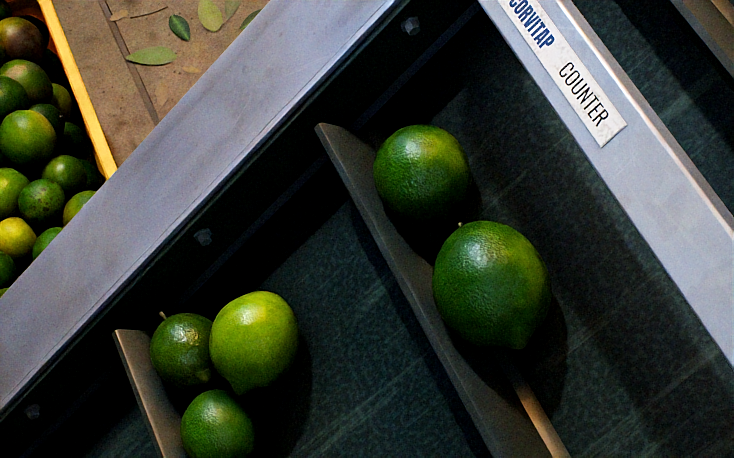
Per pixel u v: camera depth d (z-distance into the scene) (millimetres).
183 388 777
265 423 770
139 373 791
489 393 639
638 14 659
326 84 728
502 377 657
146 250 795
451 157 676
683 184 482
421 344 707
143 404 776
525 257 629
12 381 856
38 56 1406
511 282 620
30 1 1491
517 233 642
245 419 744
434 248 706
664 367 613
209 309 820
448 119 726
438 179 670
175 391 800
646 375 618
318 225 774
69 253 843
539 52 535
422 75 744
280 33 755
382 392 718
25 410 861
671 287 618
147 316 836
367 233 748
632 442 616
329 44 727
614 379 628
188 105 795
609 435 624
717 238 469
